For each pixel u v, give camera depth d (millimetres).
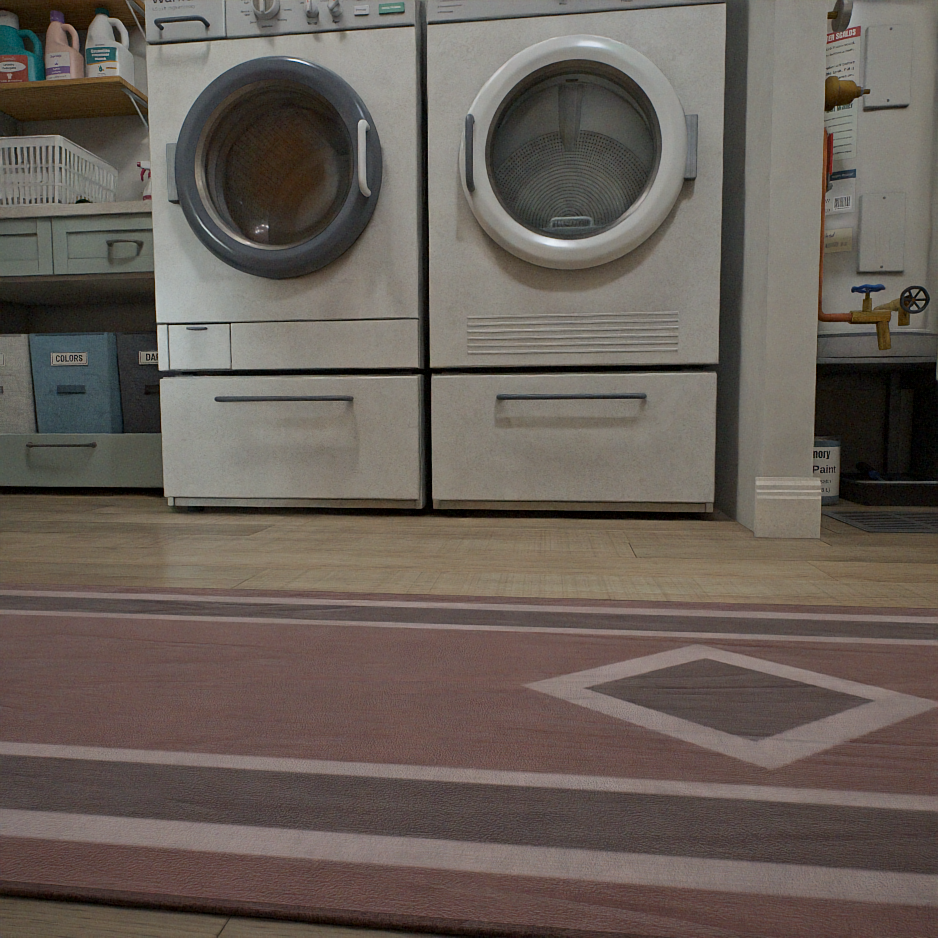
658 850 432
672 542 1463
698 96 1647
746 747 563
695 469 1712
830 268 1939
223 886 402
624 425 1725
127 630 872
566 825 459
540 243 1667
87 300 2691
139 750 563
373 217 1762
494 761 543
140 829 457
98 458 2290
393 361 1786
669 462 1718
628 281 1698
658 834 449
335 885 402
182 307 1842
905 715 620
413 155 1738
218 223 1773
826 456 1980
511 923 372
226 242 1763
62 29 2549
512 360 1747
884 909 381
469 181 1640
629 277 1697
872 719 613
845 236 1914
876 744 567
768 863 419
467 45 1702
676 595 1045
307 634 853
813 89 1445
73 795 498
